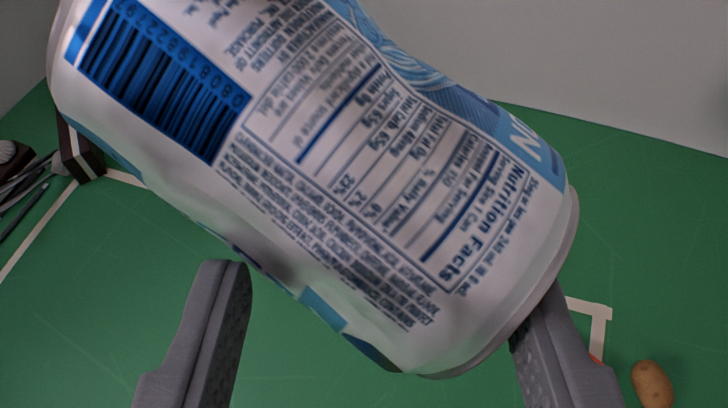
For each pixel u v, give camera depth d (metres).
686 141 0.545
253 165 0.085
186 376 0.085
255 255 0.103
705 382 0.371
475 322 0.086
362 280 0.089
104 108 0.085
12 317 0.459
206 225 0.103
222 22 0.078
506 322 0.089
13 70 0.688
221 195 0.092
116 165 0.594
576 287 0.445
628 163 0.539
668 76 0.490
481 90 0.617
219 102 0.081
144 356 0.428
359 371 0.410
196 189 0.093
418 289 0.086
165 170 0.092
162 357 0.427
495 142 0.089
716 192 0.503
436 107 0.089
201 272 0.109
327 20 0.083
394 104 0.084
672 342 0.399
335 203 0.084
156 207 0.543
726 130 0.506
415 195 0.082
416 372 0.101
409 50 0.609
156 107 0.084
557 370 0.084
